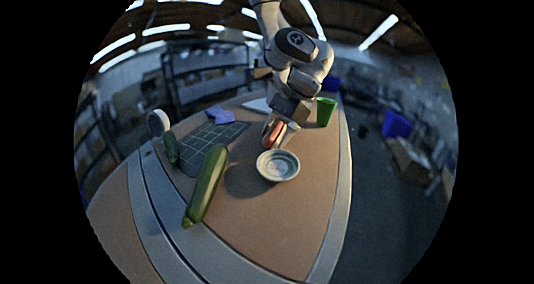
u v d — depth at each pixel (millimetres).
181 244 113
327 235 134
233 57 2166
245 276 89
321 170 249
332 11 2387
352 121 2578
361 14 1543
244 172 253
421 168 617
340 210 166
